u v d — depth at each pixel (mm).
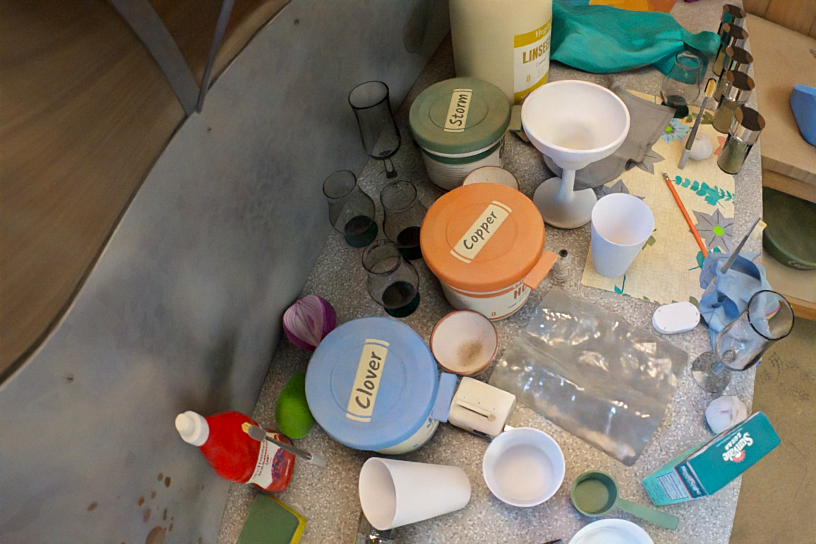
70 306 269
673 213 733
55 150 239
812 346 1618
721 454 411
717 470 405
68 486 287
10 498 259
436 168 688
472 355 619
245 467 441
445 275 541
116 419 325
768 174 950
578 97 616
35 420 259
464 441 585
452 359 614
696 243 711
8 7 215
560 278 665
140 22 265
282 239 585
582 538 530
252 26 393
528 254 553
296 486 549
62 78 235
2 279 231
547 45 733
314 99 562
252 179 489
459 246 559
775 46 1078
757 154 798
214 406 494
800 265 1331
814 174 883
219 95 385
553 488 486
